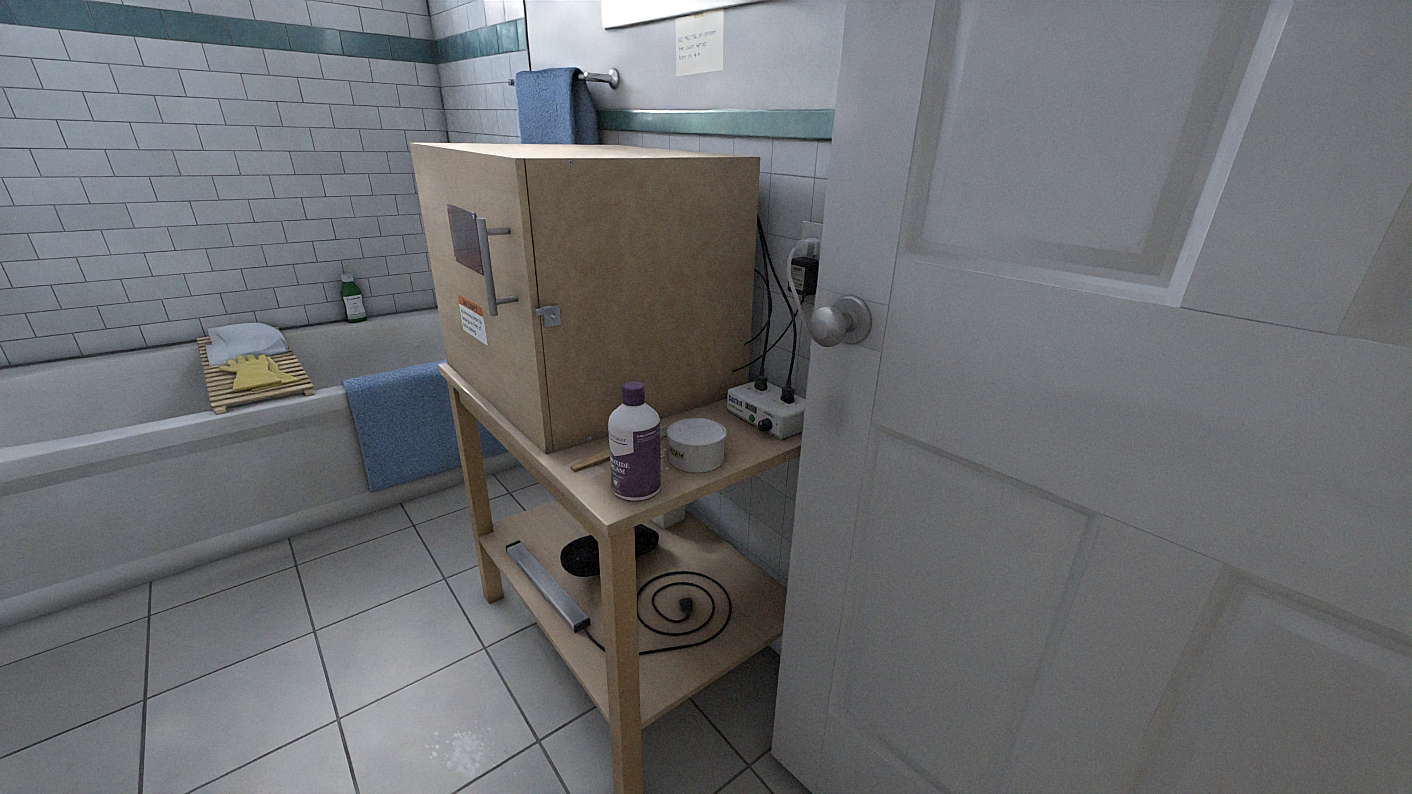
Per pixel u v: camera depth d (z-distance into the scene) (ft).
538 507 5.270
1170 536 1.917
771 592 4.383
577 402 3.225
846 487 2.856
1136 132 1.715
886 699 3.053
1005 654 2.478
